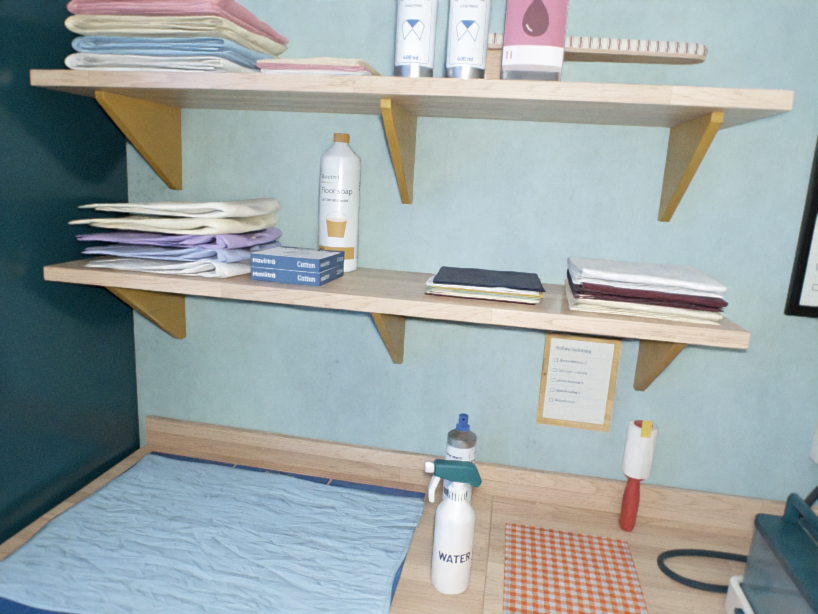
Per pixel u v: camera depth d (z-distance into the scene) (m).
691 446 1.195
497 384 1.245
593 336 1.179
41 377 1.092
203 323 1.346
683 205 1.105
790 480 1.172
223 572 0.968
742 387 1.153
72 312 1.156
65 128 1.091
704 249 1.114
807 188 1.059
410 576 1.000
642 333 0.876
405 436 1.309
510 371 1.234
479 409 1.264
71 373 1.169
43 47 1.020
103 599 0.887
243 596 0.916
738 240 1.100
